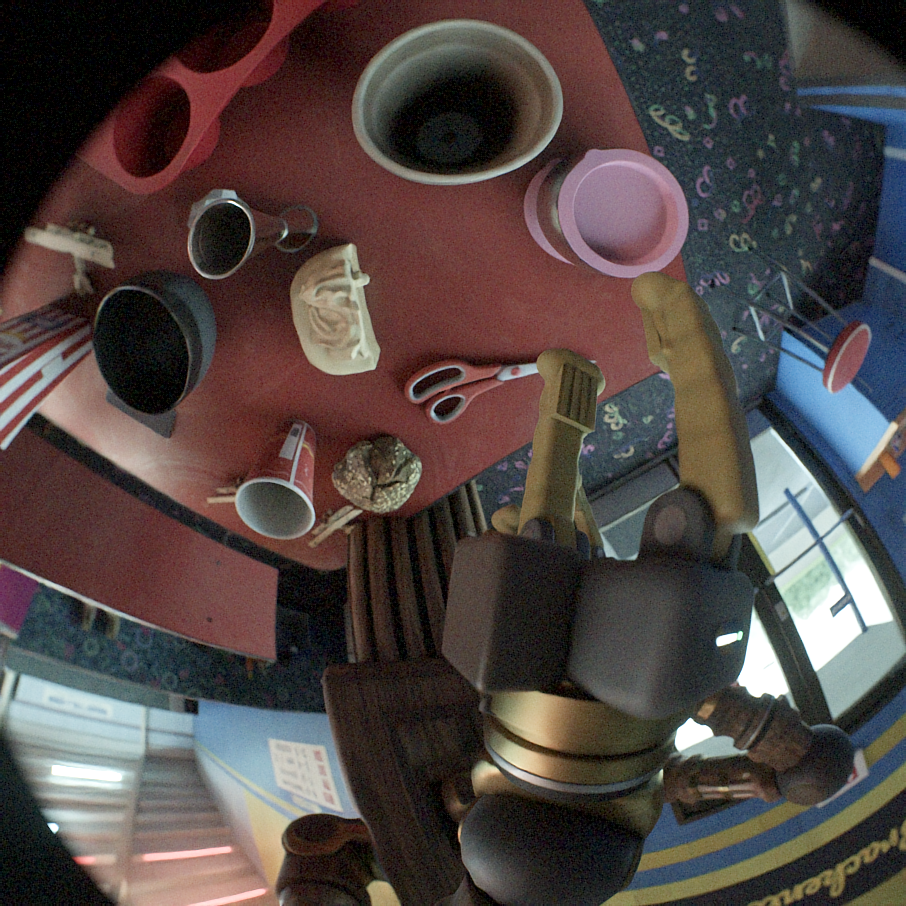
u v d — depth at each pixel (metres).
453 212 0.164
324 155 0.076
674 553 0.064
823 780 0.102
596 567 0.070
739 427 0.064
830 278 0.876
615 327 0.308
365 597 0.360
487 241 0.196
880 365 0.802
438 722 0.266
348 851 0.132
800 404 1.435
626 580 0.059
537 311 0.271
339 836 0.147
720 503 0.059
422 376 0.280
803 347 1.120
